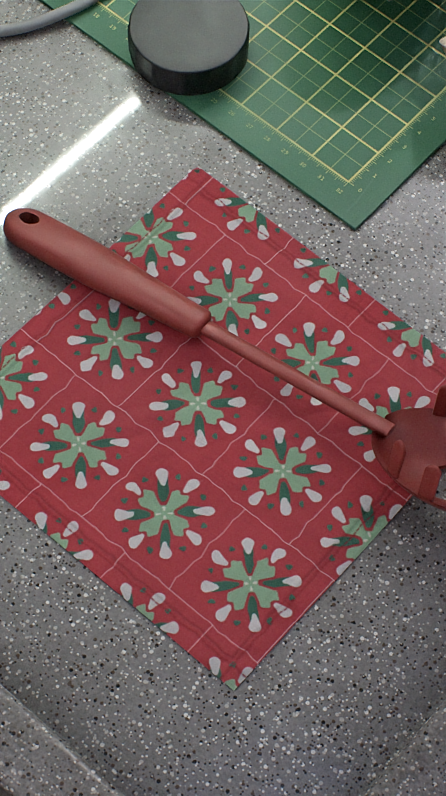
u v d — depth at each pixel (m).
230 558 0.855
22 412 0.890
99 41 0.999
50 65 0.993
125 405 0.893
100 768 0.806
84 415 0.890
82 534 0.859
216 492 0.871
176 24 0.980
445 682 0.829
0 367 0.902
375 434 0.871
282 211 0.951
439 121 0.978
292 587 0.849
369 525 0.865
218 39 0.975
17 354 0.905
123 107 0.981
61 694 0.822
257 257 0.936
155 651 0.833
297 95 0.984
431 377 0.904
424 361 0.908
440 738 0.785
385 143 0.970
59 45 1.000
